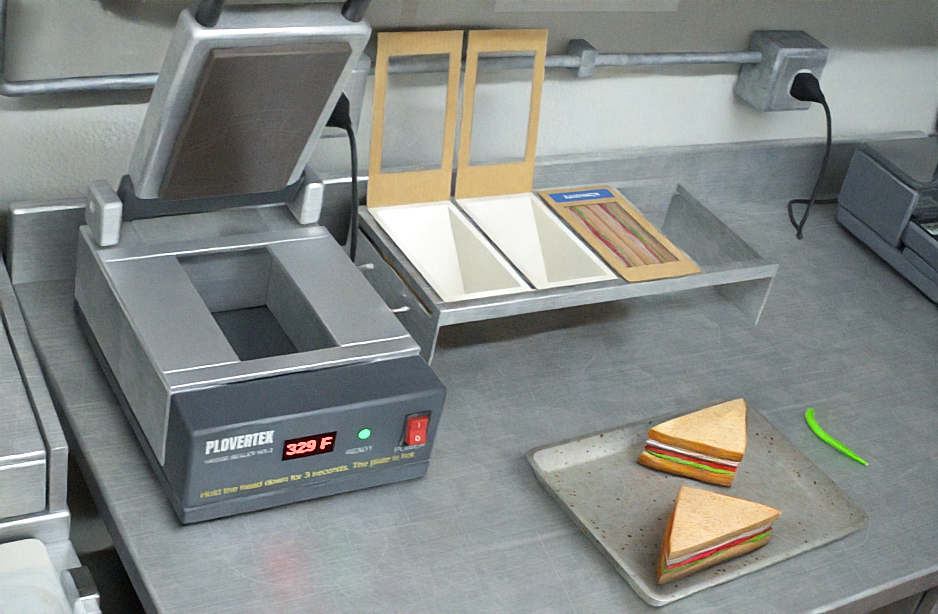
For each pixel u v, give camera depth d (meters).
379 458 1.389
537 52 1.730
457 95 1.692
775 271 1.801
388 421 1.364
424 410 1.381
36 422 1.238
